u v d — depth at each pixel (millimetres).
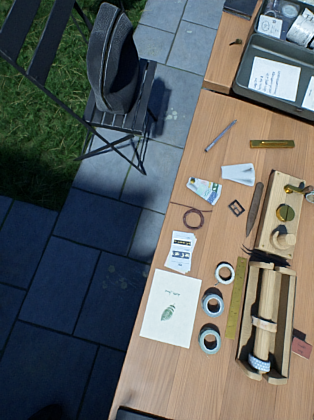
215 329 440
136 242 1199
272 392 419
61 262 1150
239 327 443
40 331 1068
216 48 613
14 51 593
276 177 499
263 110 573
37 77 652
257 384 421
